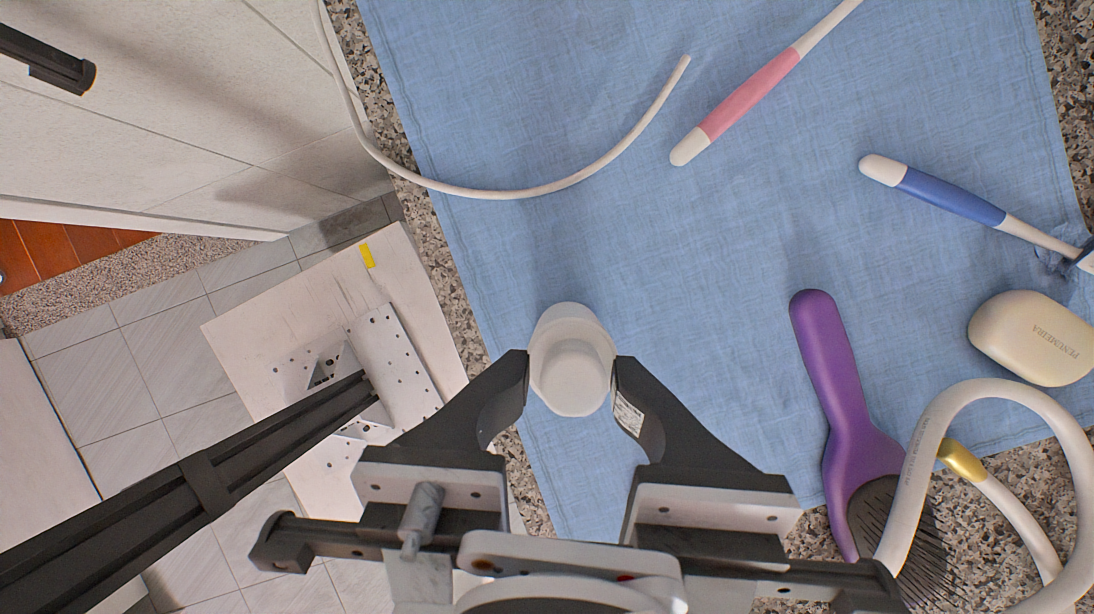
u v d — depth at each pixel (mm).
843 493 259
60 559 256
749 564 104
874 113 252
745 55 251
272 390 687
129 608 1286
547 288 271
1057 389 265
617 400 161
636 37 253
